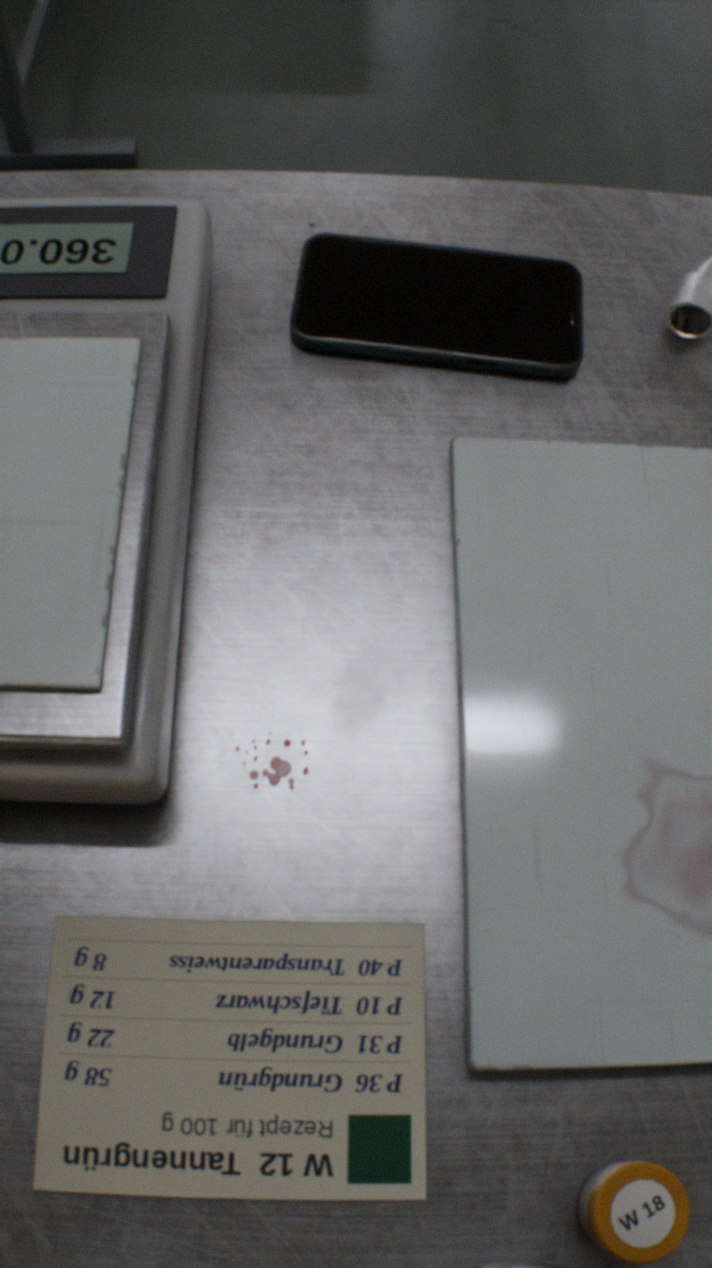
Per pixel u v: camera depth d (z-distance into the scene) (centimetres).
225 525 48.6
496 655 45.2
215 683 45.5
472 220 56.9
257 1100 38.7
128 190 57.0
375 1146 38.1
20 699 38.4
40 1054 39.1
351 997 40.3
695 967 40.1
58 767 38.9
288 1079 39.0
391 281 53.6
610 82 194.4
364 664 46.1
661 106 192.2
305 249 54.4
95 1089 38.6
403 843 43.0
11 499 41.1
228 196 57.0
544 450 49.4
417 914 41.9
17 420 42.6
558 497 48.4
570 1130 38.7
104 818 43.0
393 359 52.7
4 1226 36.5
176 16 198.2
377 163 181.9
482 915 40.7
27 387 43.3
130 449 42.8
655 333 54.1
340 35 196.9
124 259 48.4
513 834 42.1
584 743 43.7
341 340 52.0
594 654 45.3
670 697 44.6
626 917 40.9
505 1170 38.0
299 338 52.1
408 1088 39.0
